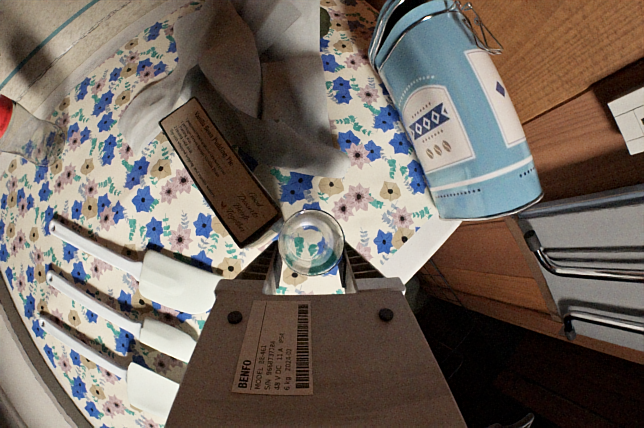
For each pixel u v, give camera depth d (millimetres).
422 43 147
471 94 141
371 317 92
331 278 229
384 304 99
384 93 257
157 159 211
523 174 142
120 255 190
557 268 290
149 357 191
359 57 257
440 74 149
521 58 216
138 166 208
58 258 179
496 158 145
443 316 1213
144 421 180
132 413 178
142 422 179
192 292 199
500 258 531
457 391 1192
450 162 178
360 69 256
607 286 225
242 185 139
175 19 226
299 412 55
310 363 71
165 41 222
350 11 264
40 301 166
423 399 58
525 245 403
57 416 152
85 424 174
